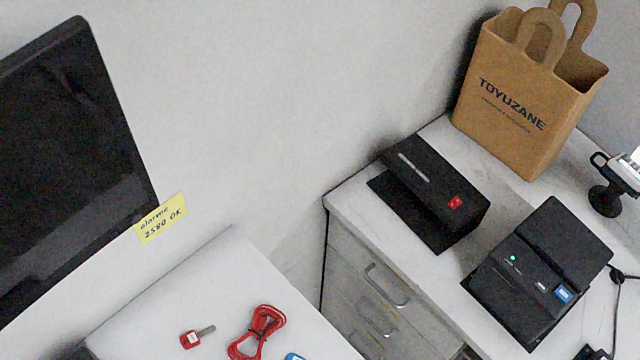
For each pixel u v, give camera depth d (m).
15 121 0.311
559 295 0.716
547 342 0.827
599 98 0.992
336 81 0.665
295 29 0.530
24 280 0.440
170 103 0.500
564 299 0.714
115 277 0.671
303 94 0.642
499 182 0.929
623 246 0.890
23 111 0.310
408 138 0.864
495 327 0.835
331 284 1.219
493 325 0.837
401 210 0.895
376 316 1.132
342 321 1.334
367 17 0.590
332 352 0.716
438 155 0.851
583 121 1.072
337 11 0.547
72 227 0.437
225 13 0.447
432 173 0.836
